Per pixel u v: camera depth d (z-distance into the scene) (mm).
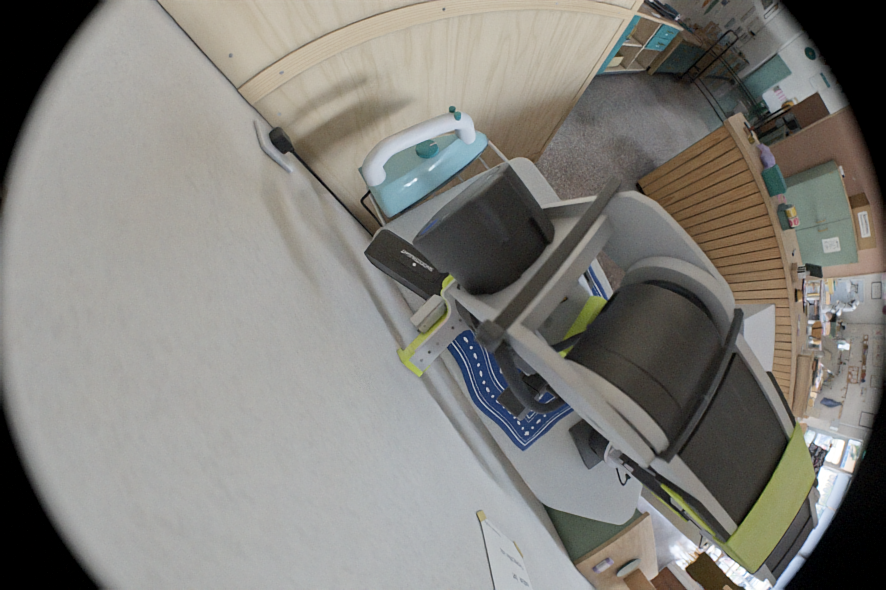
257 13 110
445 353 406
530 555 242
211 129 128
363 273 479
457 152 380
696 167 760
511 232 81
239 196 153
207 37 93
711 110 1414
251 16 108
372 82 356
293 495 70
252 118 239
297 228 257
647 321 57
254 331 113
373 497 114
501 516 283
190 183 94
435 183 410
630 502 385
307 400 125
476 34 318
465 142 373
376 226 1056
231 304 104
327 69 275
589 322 110
